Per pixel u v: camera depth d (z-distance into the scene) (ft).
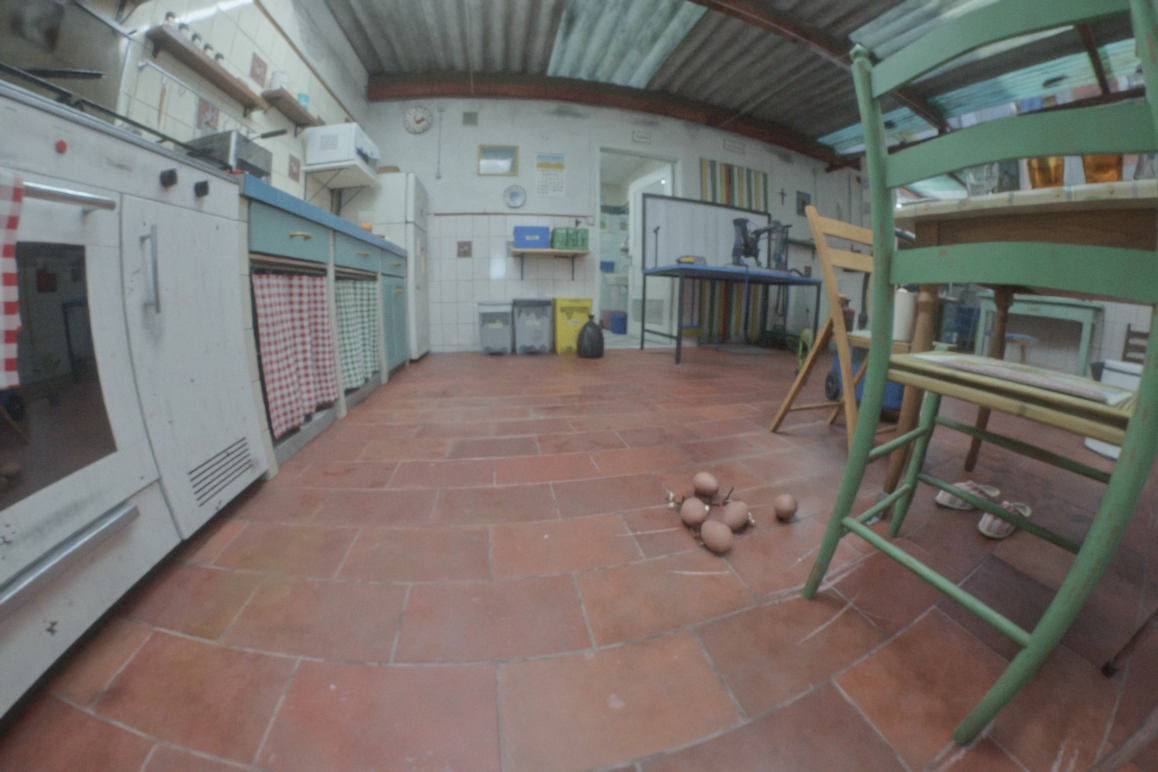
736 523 2.236
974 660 0.831
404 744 0.897
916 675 0.910
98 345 1.032
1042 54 2.587
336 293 4.556
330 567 1.819
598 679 1.264
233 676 0.948
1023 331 5.065
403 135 8.907
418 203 8.258
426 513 2.536
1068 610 0.382
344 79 6.574
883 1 3.767
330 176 6.214
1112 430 0.380
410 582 1.815
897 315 2.442
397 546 2.120
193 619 1.144
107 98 1.444
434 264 9.926
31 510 0.571
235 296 2.251
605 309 18.025
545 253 9.980
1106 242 0.608
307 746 0.781
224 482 2.020
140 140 1.097
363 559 1.946
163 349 1.516
